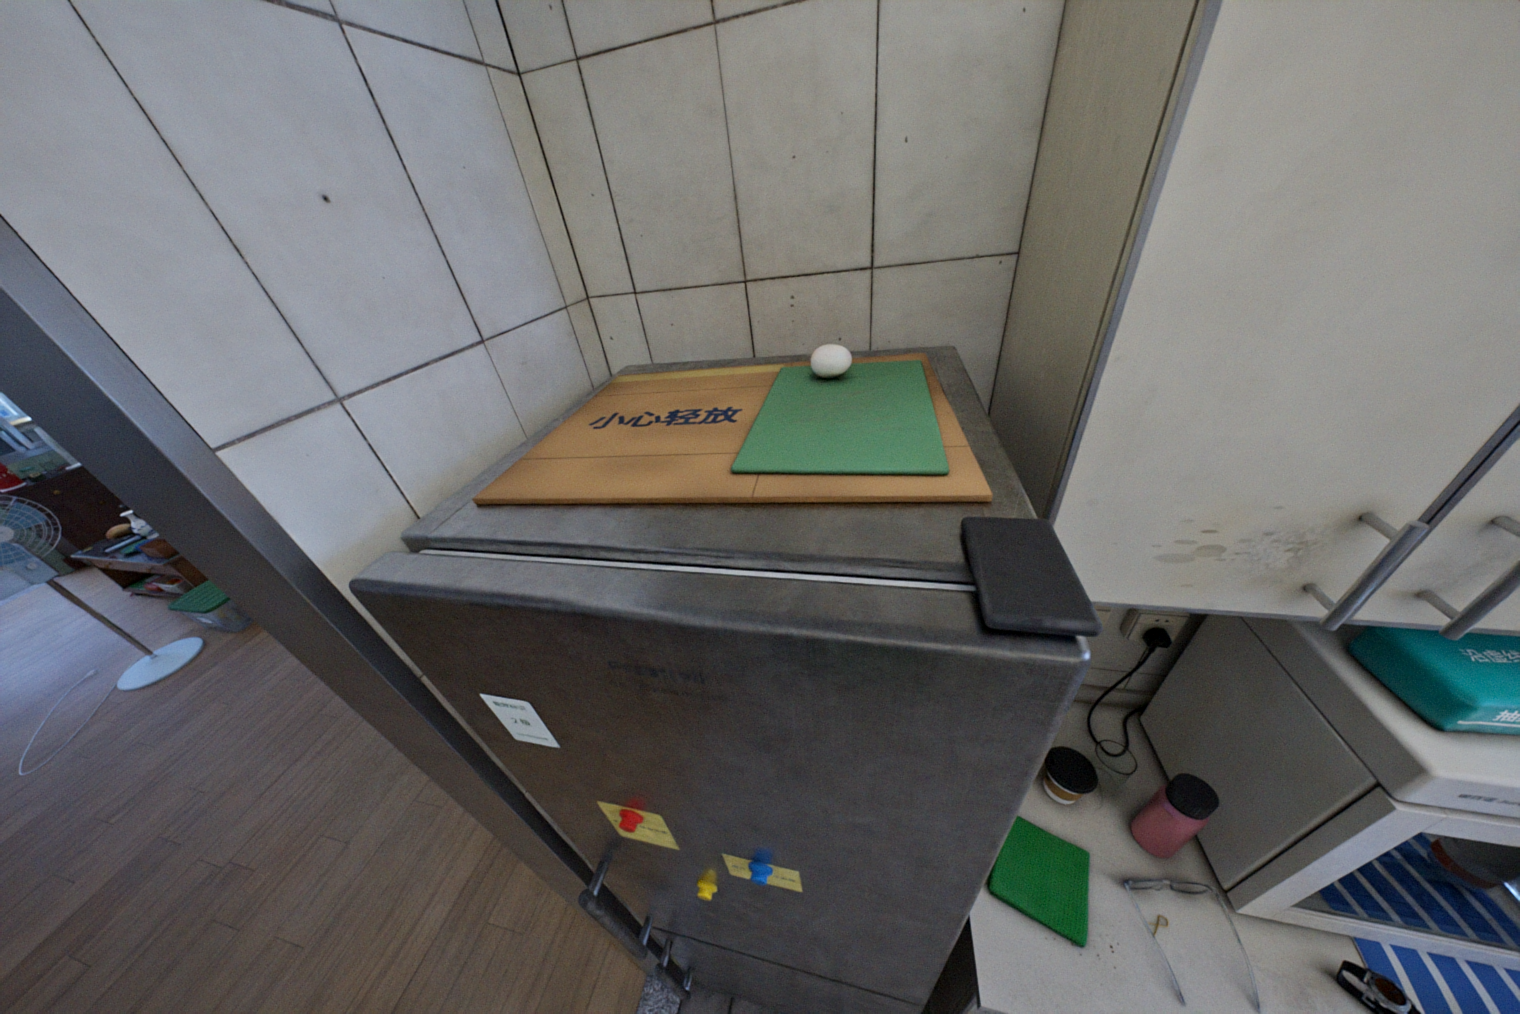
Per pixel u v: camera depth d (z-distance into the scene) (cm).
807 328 75.8
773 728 36.8
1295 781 66.1
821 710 33.7
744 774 43.0
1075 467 46.9
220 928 161.1
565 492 45.2
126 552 309.3
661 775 47.6
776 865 55.8
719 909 74.6
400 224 48.9
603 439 55.1
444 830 178.6
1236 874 76.1
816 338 76.4
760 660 31.8
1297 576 48.3
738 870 60.2
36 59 27.5
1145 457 44.7
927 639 27.3
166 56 32.5
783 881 58.6
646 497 42.5
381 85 46.6
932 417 46.9
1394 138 29.6
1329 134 30.1
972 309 68.8
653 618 32.0
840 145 61.0
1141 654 99.9
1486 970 69.0
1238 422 41.2
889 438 44.3
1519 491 39.4
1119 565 52.3
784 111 60.3
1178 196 33.5
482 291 59.3
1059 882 82.7
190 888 173.0
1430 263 32.6
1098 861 85.4
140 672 269.0
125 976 153.2
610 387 71.9
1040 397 54.0
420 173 50.9
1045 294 53.2
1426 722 54.3
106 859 185.9
